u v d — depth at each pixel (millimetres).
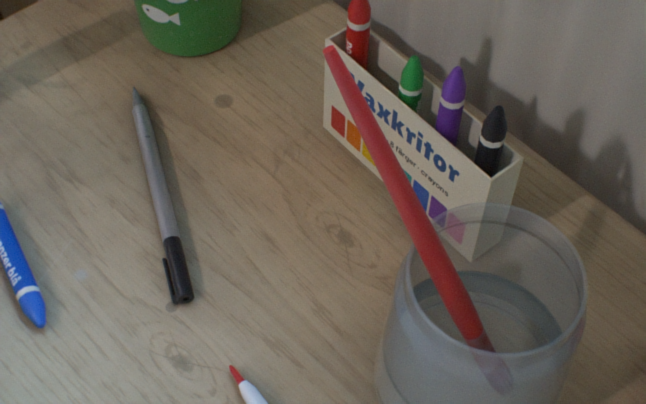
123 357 423
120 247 457
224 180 482
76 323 432
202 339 429
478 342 384
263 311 439
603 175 516
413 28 565
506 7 498
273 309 439
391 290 447
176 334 430
